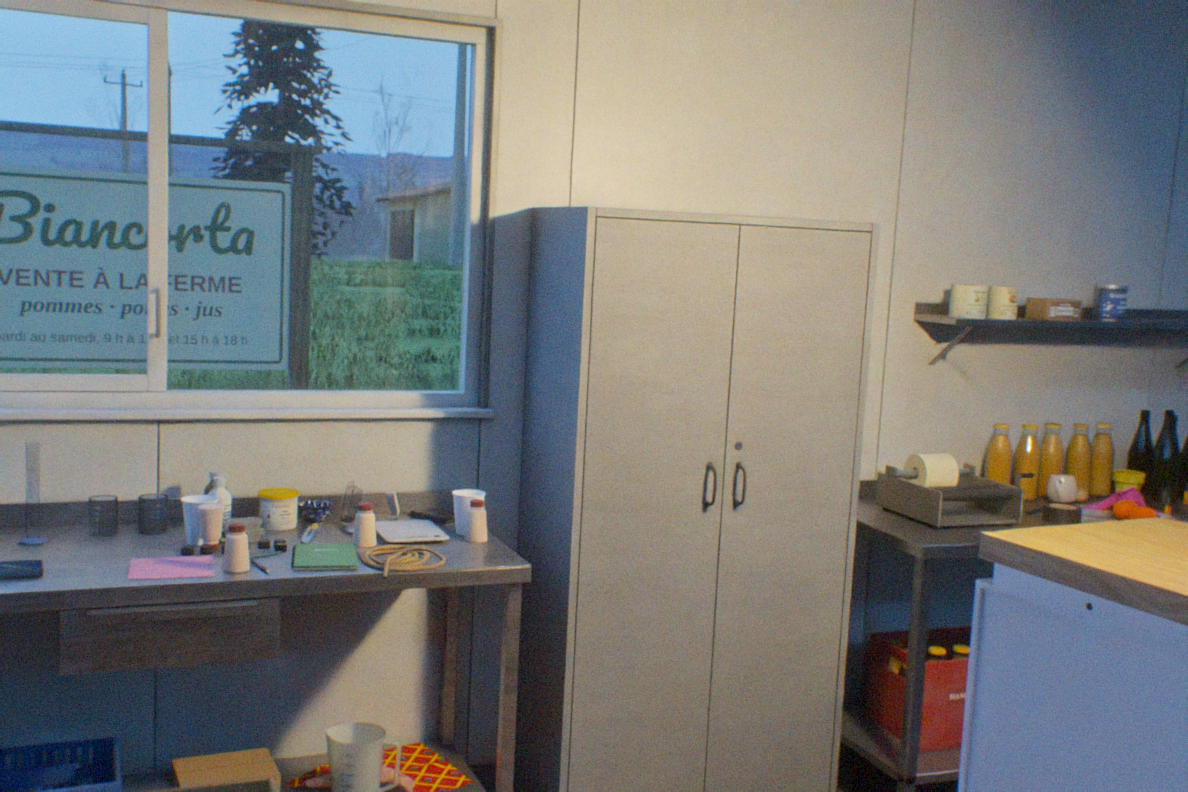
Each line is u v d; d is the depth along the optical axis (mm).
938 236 4286
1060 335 4530
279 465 3584
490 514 3836
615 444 3456
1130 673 2570
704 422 3546
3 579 2860
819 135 4068
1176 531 3021
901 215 4221
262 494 3421
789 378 3626
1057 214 4452
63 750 3298
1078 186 4468
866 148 4138
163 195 3409
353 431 3648
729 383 3562
